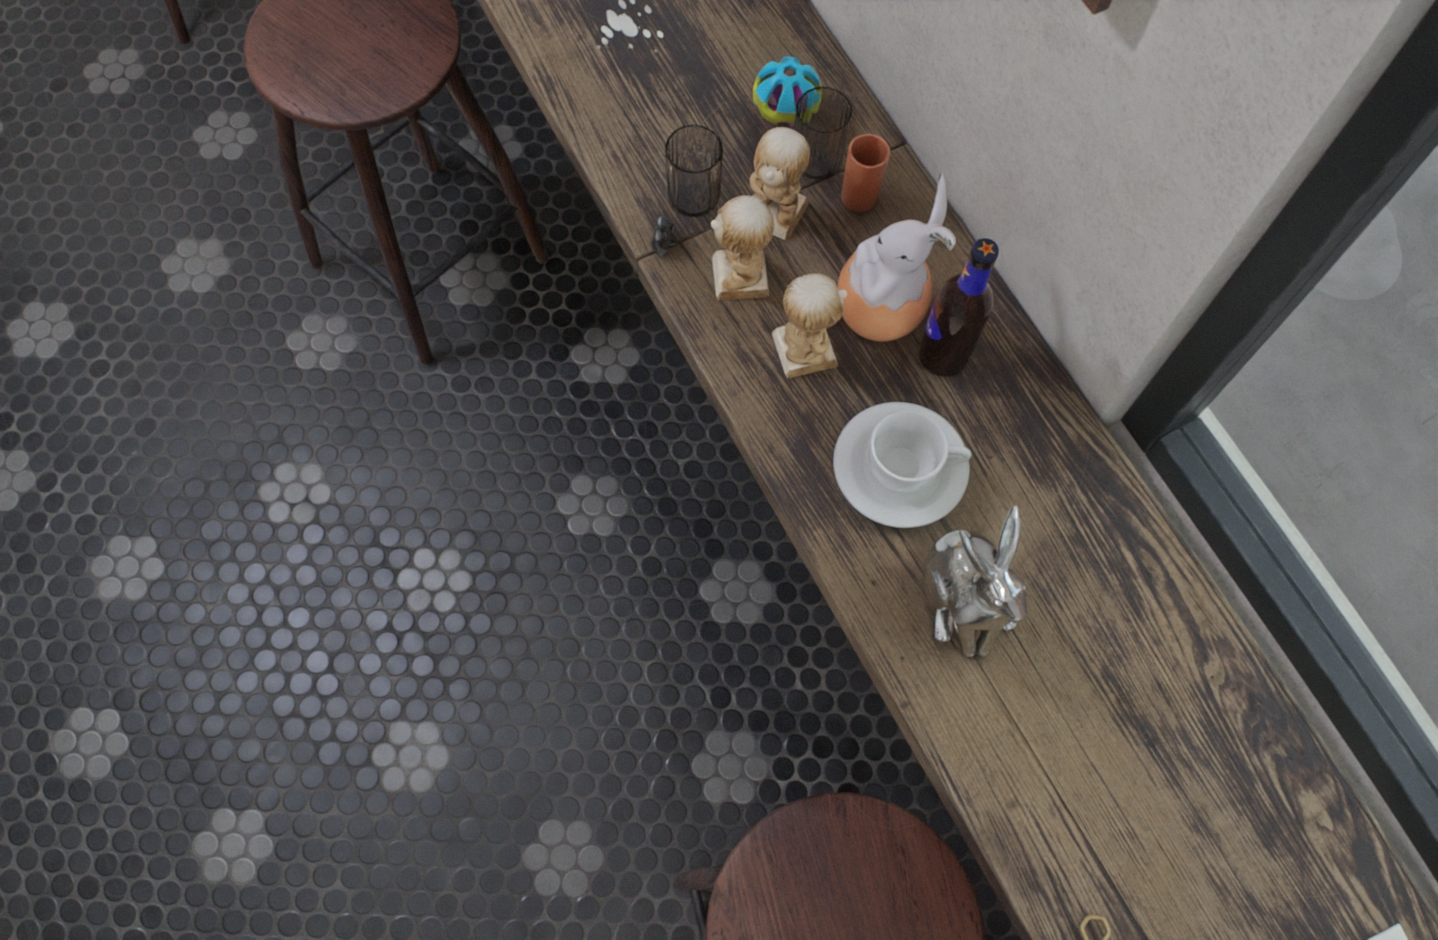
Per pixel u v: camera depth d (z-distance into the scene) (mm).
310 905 2104
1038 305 1466
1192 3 1018
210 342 2489
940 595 1292
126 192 2612
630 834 2169
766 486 1404
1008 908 1255
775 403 1435
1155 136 1138
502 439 2437
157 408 2431
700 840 2170
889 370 1457
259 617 2285
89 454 2390
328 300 2535
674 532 2379
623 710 2248
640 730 2236
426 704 2238
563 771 2204
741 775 2214
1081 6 1152
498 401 2467
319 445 2416
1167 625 1354
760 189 1483
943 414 1438
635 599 2326
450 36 1979
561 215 2635
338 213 2613
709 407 2482
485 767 2201
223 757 2189
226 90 2719
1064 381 1461
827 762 2229
